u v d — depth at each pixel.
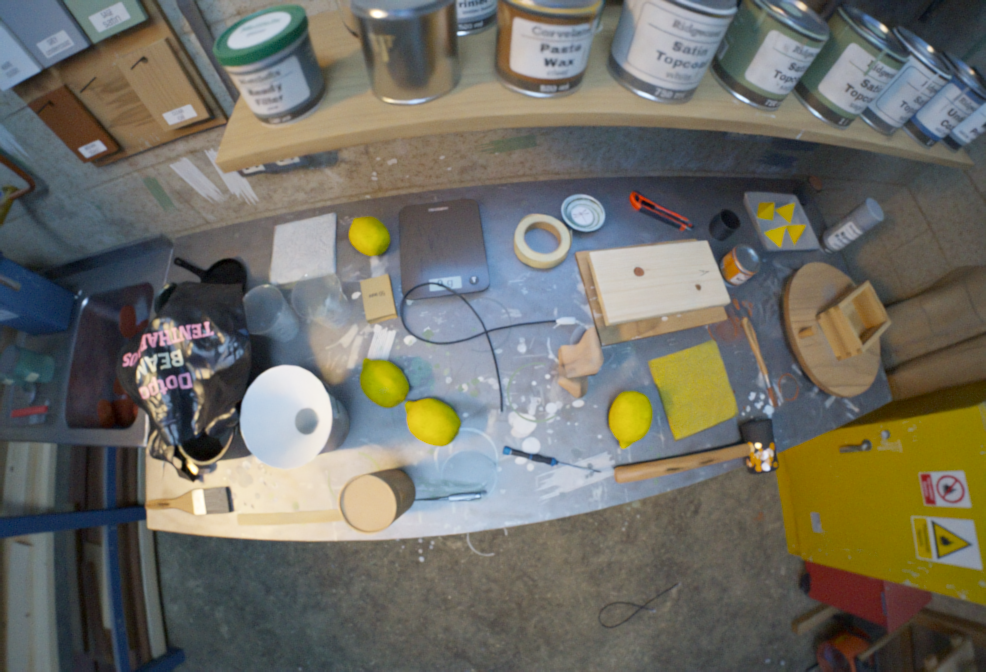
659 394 0.662
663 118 0.332
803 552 1.134
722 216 0.788
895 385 1.074
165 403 0.476
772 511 1.328
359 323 0.697
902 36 0.269
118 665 0.693
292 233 0.763
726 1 0.242
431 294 0.703
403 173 0.750
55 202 0.519
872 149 0.372
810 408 0.651
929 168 0.829
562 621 1.178
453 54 0.292
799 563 1.222
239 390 0.510
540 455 0.612
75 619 0.806
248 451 0.570
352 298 0.715
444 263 0.728
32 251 0.617
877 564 0.771
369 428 0.626
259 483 0.575
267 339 0.677
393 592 1.206
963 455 0.557
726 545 1.281
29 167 0.417
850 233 0.705
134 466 1.164
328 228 0.768
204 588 1.124
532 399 0.654
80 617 0.815
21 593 0.559
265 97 0.269
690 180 0.861
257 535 0.539
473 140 0.693
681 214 0.818
